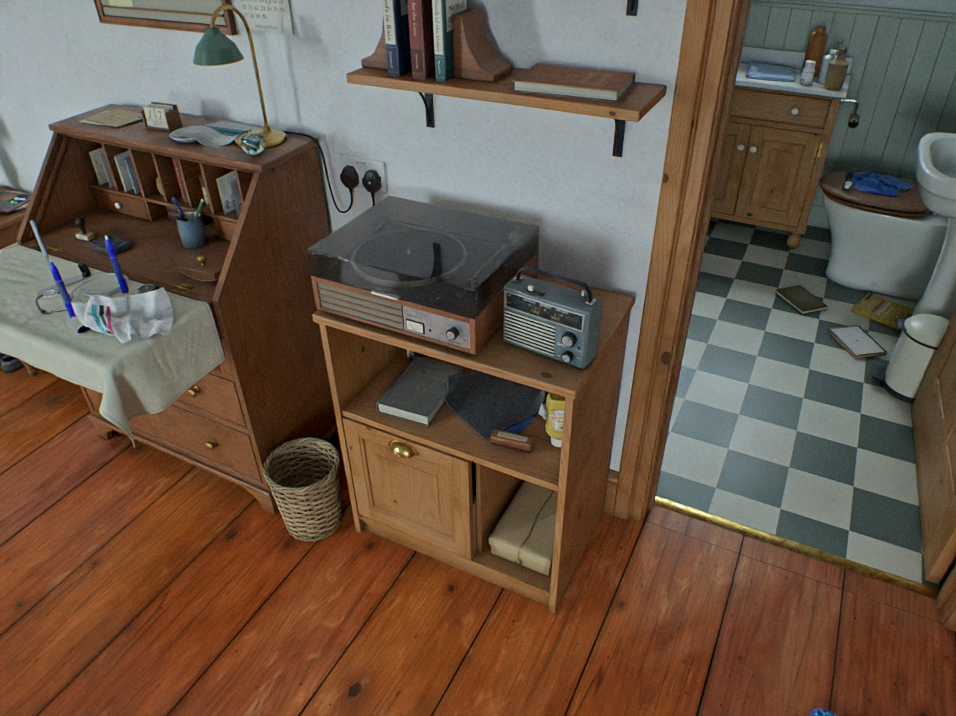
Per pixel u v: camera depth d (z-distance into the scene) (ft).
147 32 6.500
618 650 5.815
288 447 6.767
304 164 6.110
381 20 5.344
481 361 4.840
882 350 9.141
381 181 6.143
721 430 8.012
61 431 8.102
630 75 4.571
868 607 6.102
